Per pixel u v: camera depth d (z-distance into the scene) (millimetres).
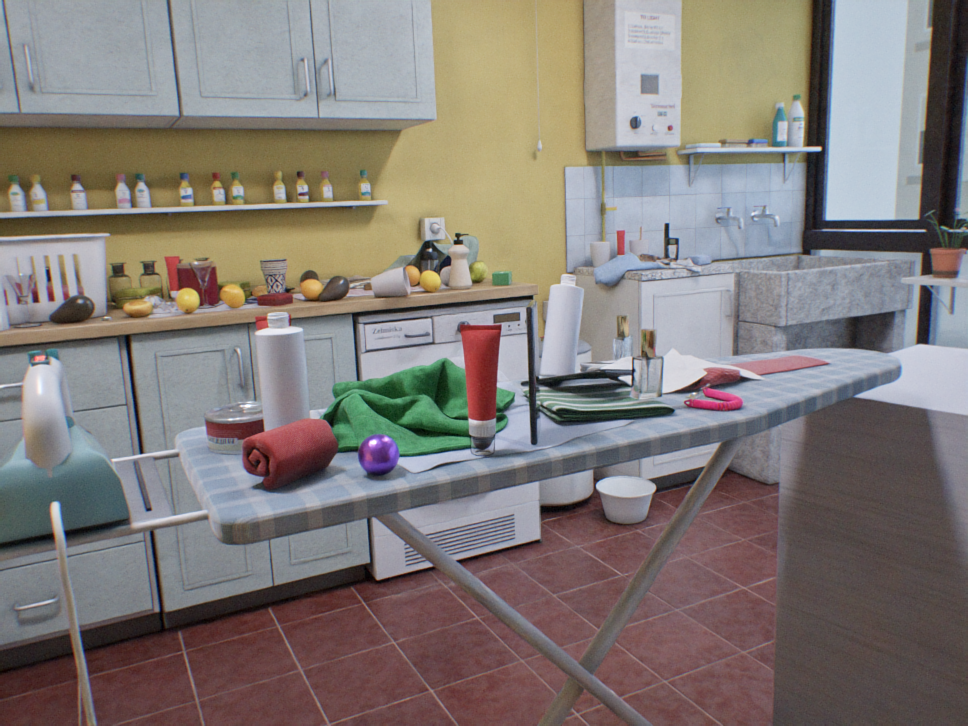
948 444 1274
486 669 2024
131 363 2151
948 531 1295
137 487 851
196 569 2238
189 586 2234
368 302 2322
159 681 2033
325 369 2317
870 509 1392
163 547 2187
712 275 3106
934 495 1304
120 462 942
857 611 1441
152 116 2279
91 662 2136
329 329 2304
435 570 2591
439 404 1020
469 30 2986
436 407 982
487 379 850
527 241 3237
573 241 3327
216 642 2211
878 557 1394
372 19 2499
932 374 1526
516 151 3152
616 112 3077
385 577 2514
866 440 1379
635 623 2218
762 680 1932
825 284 3153
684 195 3552
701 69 3497
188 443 974
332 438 838
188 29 2269
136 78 2229
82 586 2109
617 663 2027
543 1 3104
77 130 2462
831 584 1473
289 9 2381
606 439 918
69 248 2070
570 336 1204
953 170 3276
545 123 3191
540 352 2921
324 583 2494
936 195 3307
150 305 2117
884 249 3534
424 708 1876
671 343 3066
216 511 747
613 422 985
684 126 3503
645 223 3479
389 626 2253
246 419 915
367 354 2372
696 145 3421
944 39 3201
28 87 2119
